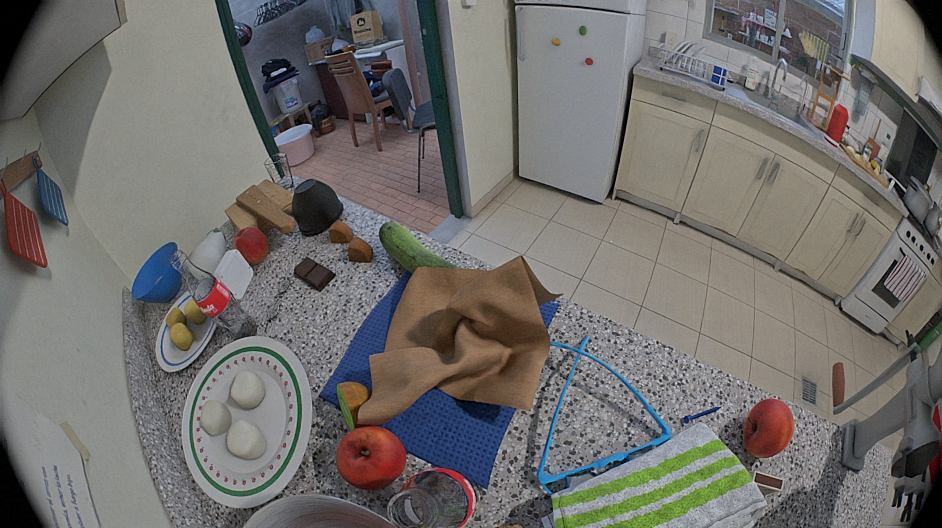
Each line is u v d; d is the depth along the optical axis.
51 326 0.108
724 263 1.479
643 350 0.332
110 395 0.185
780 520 0.141
